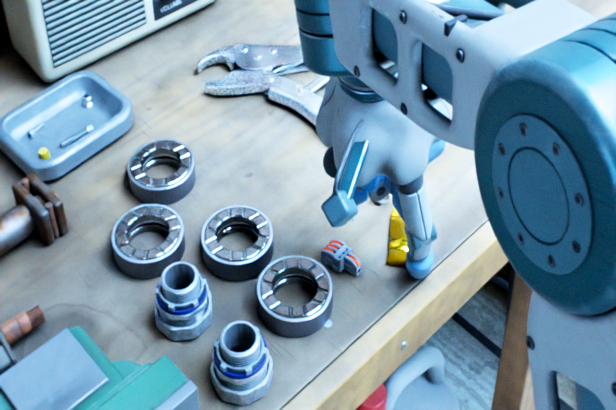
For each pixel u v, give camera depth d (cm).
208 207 87.3
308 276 79.3
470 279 83.8
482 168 39.9
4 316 78.5
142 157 89.3
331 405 73.7
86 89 98.6
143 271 80.5
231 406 72.0
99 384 62.9
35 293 80.2
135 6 102.1
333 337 76.6
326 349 75.7
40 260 82.9
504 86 36.8
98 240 84.5
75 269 82.1
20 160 89.4
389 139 68.7
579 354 38.7
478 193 88.3
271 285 78.0
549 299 38.4
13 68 102.8
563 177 34.9
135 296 79.8
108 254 83.3
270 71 99.7
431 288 80.1
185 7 107.4
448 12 43.1
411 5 43.8
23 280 81.2
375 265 82.0
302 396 72.6
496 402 124.8
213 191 88.8
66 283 80.9
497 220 40.0
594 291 35.6
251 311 78.6
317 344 76.1
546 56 35.1
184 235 83.3
